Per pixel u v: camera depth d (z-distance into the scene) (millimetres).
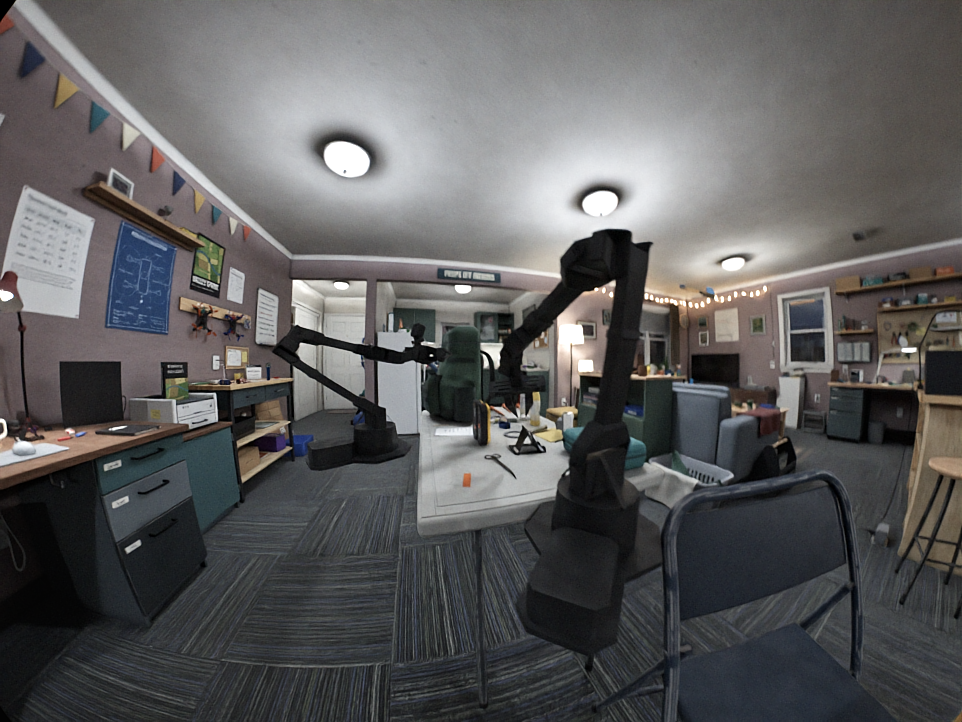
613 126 1190
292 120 1023
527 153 1472
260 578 820
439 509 434
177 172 993
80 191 438
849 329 2072
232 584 738
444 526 409
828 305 2375
